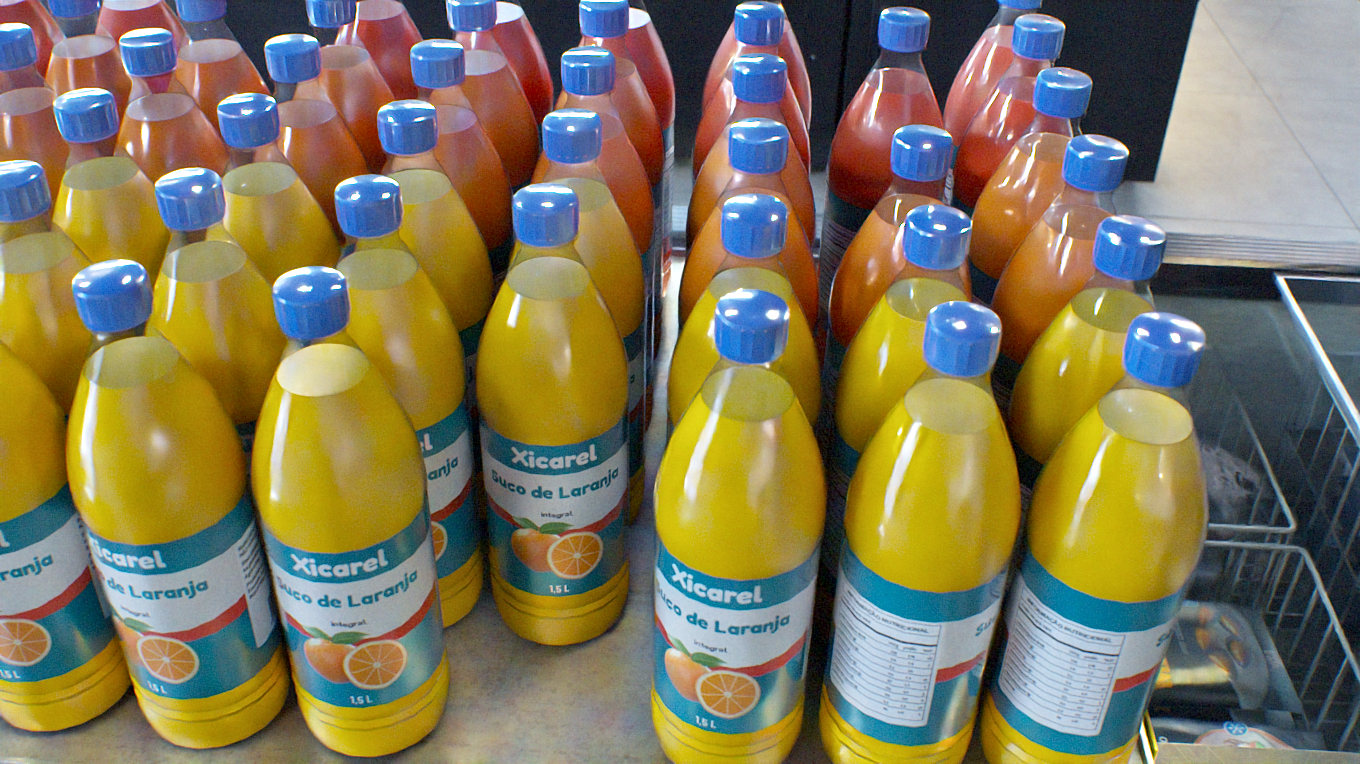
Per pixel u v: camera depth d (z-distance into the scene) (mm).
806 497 657
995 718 754
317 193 888
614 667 833
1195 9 3409
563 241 706
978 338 608
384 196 702
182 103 904
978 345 609
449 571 826
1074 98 841
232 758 770
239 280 734
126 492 657
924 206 707
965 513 640
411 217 799
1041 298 796
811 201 900
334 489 655
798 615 700
